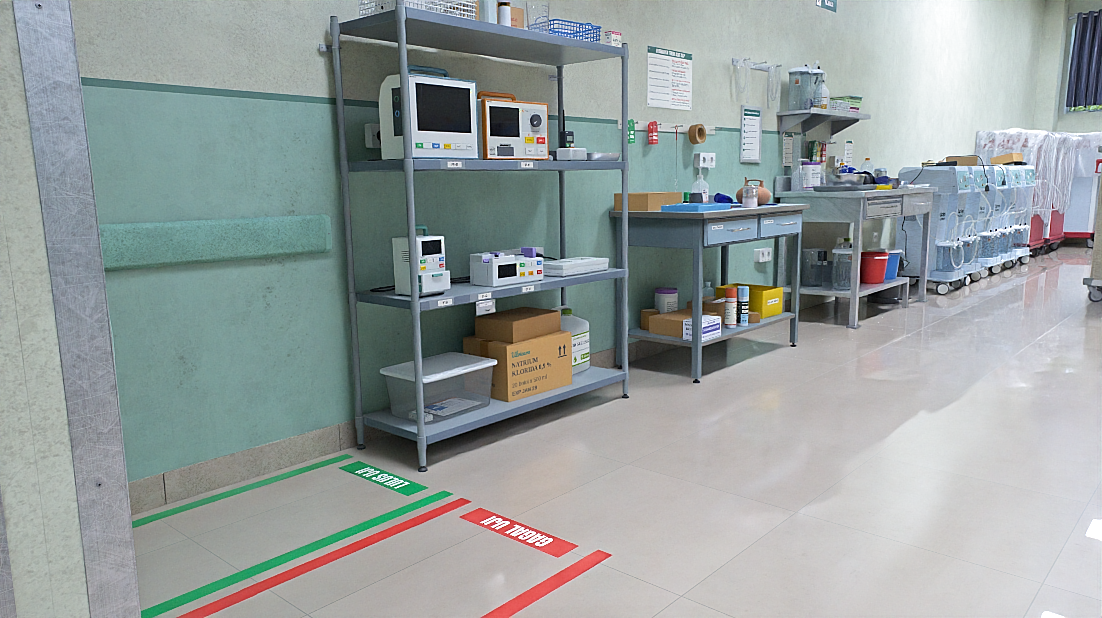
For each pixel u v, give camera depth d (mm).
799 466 2603
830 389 3531
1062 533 2110
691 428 3011
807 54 5317
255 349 2557
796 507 2284
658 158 4143
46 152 756
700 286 3595
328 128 2677
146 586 1909
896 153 6756
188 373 2404
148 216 2276
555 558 1998
